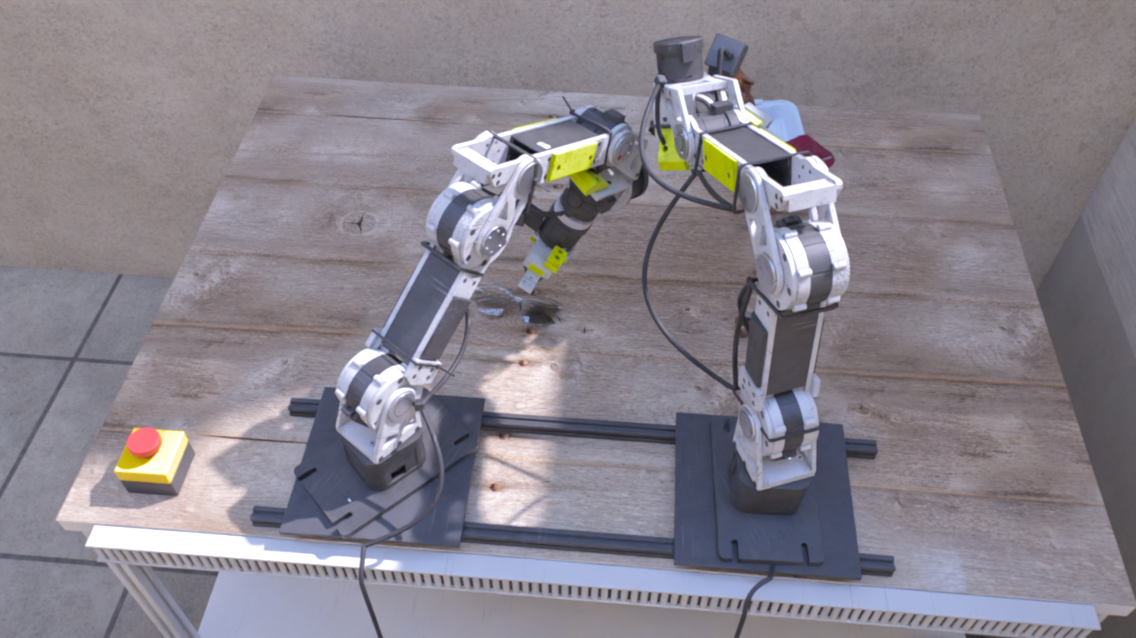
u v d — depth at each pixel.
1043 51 1.812
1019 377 1.394
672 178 1.677
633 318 1.462
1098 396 1.965
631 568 1.195
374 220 1.600
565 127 1.193
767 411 1.092
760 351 1.047
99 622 1.909
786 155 0.990
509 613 1.690
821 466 1.261
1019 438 1.324
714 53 1.237
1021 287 1.512
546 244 1.338
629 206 1.628
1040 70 1.843
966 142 1.748
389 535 1.160
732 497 1.217
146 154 2.204
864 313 1.473
